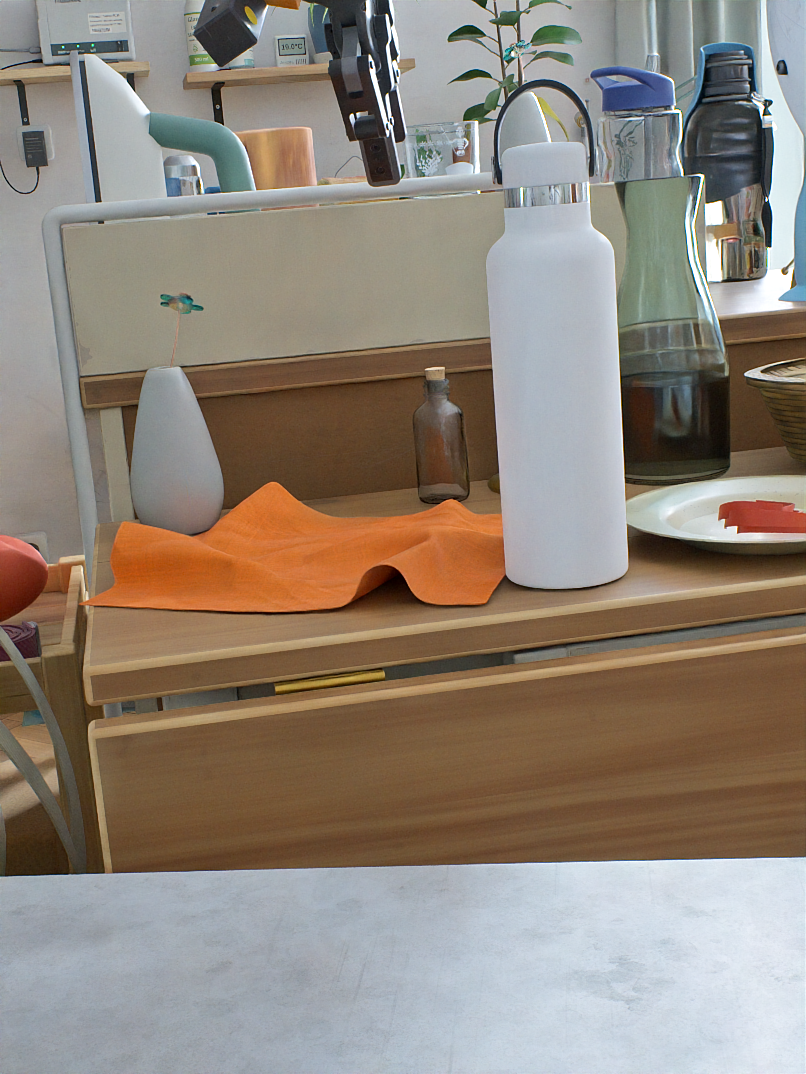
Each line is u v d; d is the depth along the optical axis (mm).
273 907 652
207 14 886
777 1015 540
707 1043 526
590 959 588
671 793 837
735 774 842
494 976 581
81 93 1187
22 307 3290
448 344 1217
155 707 1243
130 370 1176
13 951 632
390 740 801
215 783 788
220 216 1165
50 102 3214
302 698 796
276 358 1197
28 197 3245
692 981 566
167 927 642
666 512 984
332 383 1207
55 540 3407
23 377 3320
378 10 933
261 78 3116
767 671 833
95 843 1344
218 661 802
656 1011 548
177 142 1217
